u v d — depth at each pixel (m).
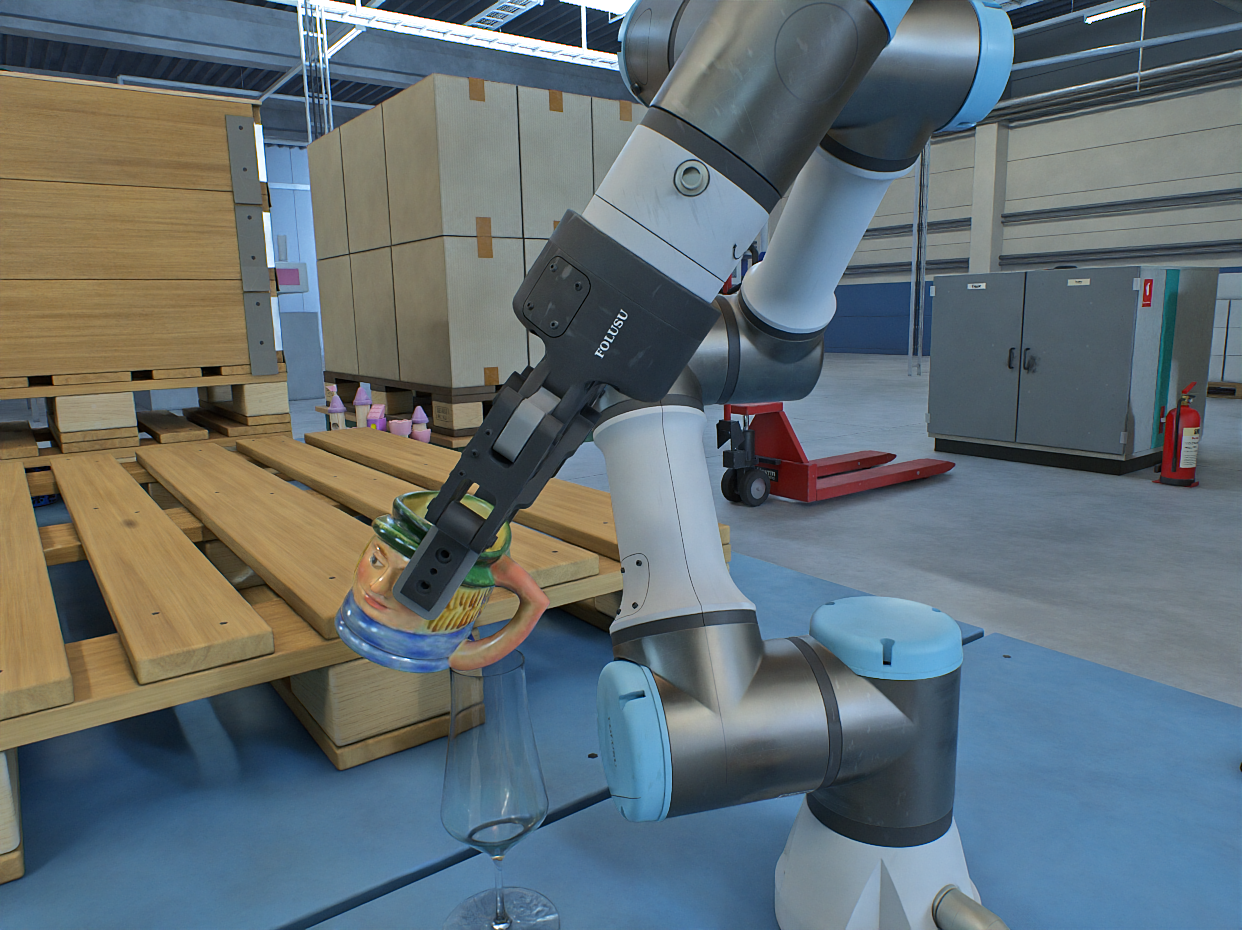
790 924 0.531
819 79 0.300
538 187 2.562
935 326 5.265
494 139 2.457
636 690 0.461
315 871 0.614
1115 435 4.488
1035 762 0.736
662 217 0.310
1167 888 0.576
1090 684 0.882
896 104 0.406
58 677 0.612
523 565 0.854
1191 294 4.704
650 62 0.376
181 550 0.940
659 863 0.614
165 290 1.867
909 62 0.393
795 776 0.471
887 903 0.500
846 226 0.477
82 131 1.742
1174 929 0.538
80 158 1.745
